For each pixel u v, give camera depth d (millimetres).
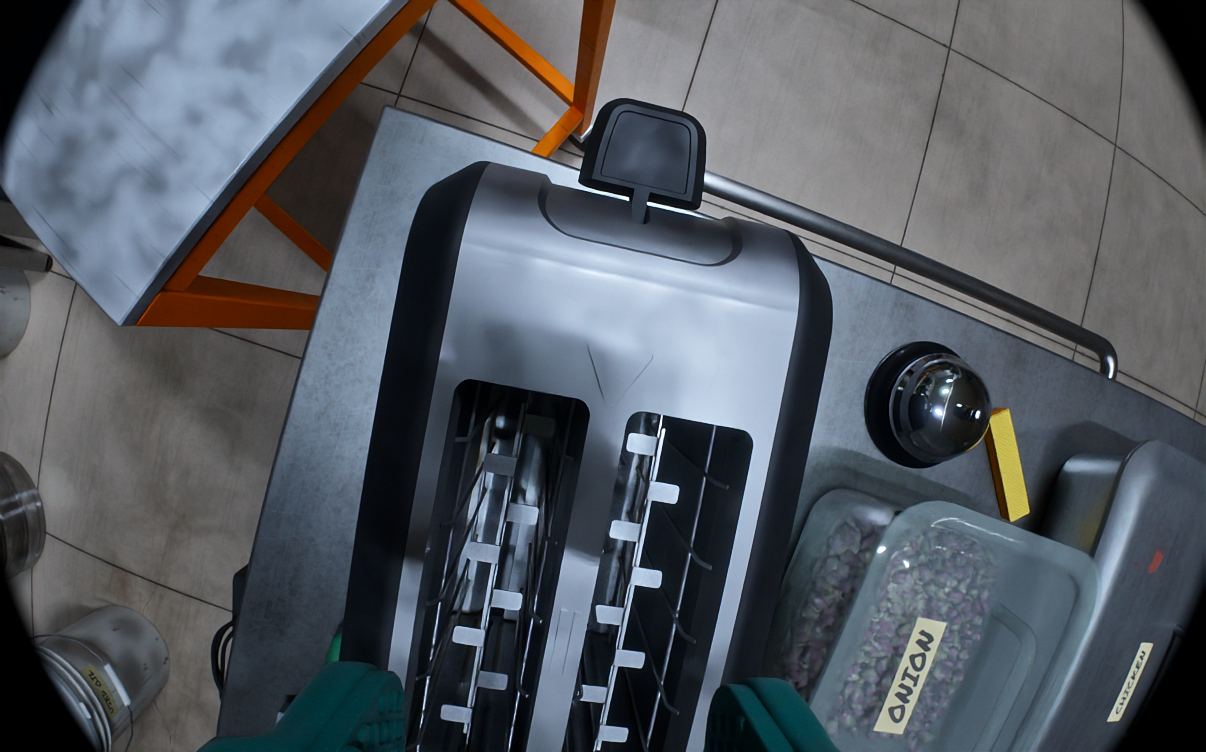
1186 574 320
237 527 1157
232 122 321
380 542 161
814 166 1260
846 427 360
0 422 1083
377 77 1154
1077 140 1337
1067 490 364
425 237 162
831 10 1252
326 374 325
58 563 1110
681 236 175
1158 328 1388
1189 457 319
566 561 163
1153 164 1371
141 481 1130
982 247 1313
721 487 179
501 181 169
